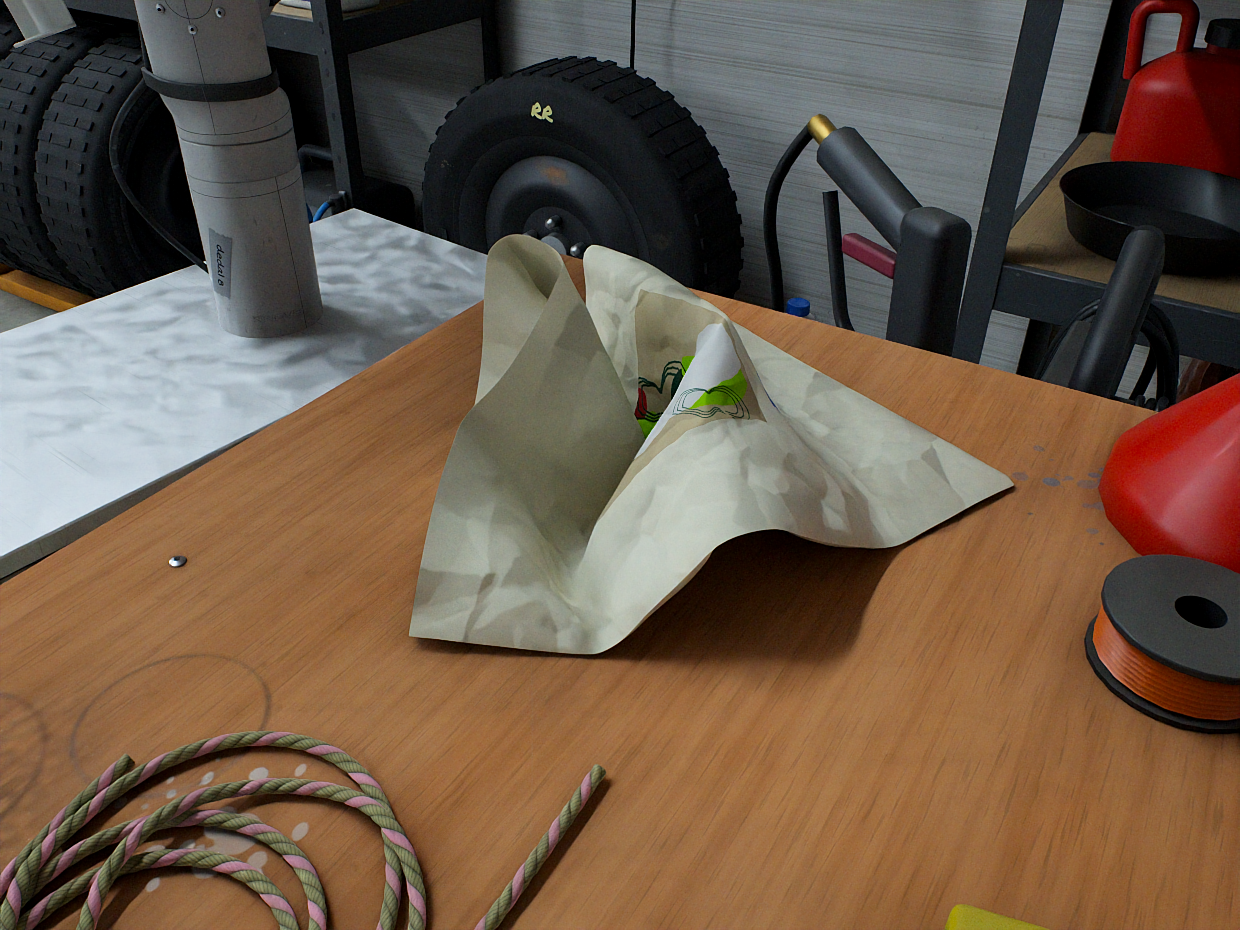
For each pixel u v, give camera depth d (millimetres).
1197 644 373
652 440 434
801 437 497
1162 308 1148
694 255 1784
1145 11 1407
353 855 328
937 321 740
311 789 342
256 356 909
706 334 472
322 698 382
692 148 1797
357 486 490
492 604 401
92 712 374
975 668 400
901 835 338
